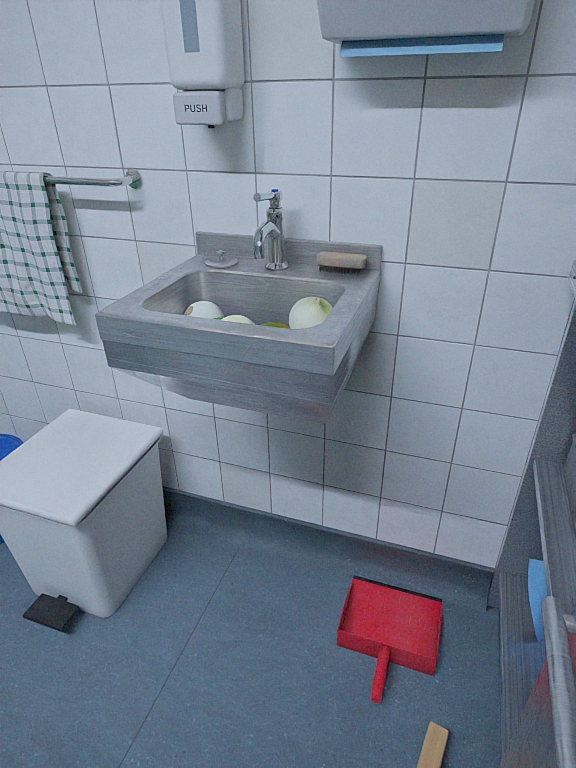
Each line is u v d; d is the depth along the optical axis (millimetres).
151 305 873
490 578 1271
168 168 1018
